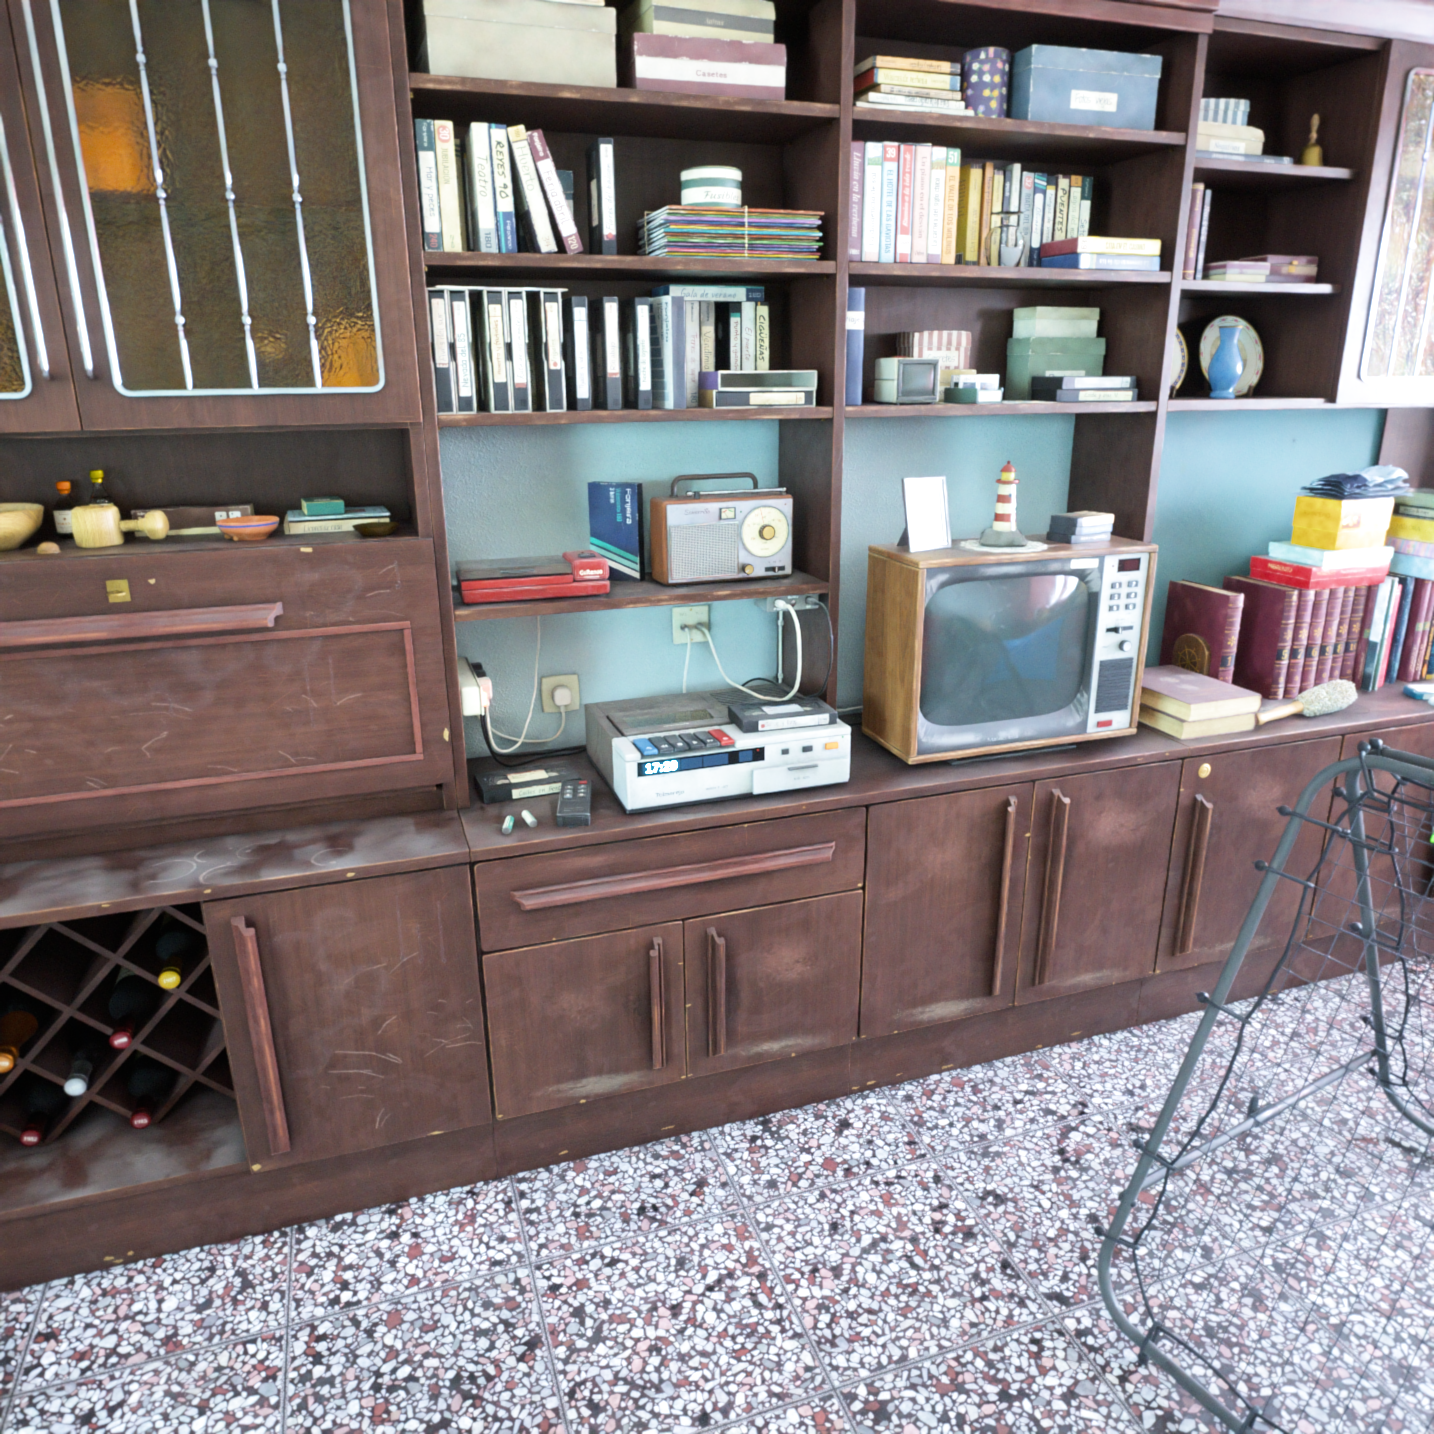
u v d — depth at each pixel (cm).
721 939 200.4
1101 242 207.4
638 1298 179.3
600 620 223.9
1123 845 229.6
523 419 180.5
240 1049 178.0
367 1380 164.7
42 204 149.4
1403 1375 163.6
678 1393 162.4
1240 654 264.6
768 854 199.6
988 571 202.2
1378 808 172.7
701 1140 216.4
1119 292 227.7
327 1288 181.5
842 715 248.5
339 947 178.5
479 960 189.7
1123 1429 156.0
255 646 174.9
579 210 197.4
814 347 202.8
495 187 170.3
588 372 184.6
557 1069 199.5
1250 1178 204.6
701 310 199.2
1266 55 217.2
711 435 220.1
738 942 204.4
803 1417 158.4
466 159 179.1
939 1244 190.0
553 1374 165.6
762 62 178.2
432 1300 179.1
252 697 177.1
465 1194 202.5
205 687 174.2
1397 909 266.5
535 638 220.5
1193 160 206.7
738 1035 210.8
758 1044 213.1
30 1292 180.6
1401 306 231.0
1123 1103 226.2
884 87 189.4
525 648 220.4
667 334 188.2
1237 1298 178.0
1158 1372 164.9
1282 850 169.2
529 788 201.3
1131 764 222.0
